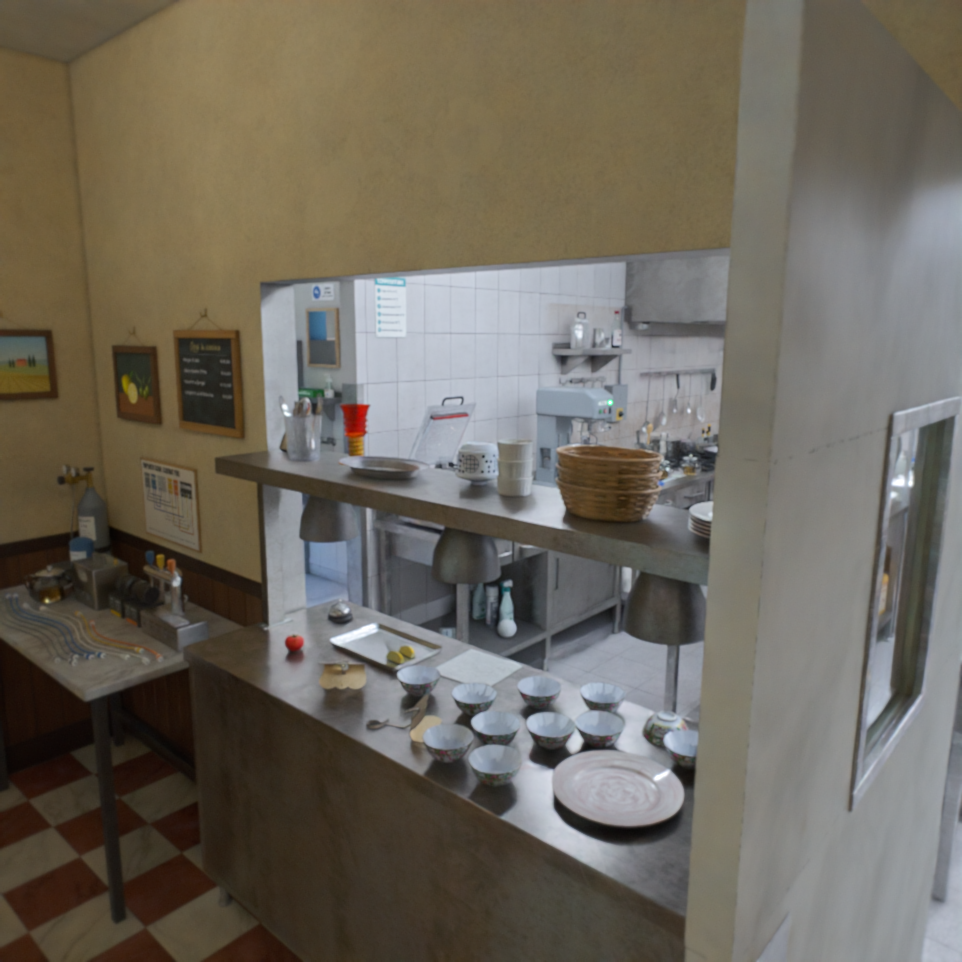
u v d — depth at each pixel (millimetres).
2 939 2364
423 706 1846
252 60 2270
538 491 1849
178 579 2494
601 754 1712
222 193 2468
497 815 1525
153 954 2310
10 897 2540
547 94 1616
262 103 2266
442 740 1762
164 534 3049
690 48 1402
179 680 3158
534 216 1680
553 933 1479
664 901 1295
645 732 1822
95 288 3180
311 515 2194
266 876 2208
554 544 1513
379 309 3847
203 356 2659
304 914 2095
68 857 2736
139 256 2892
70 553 3046
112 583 2883
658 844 1441
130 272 2957
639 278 5448
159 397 2929
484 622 4353
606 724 1825
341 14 1994
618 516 1534
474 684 1990
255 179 2340
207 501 2803
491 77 1705
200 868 2684
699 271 5148
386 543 3995
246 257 2428
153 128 2698
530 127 1655
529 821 1507
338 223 2113
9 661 3185
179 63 2532
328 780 1927
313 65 2093
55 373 3159
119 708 3450
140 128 2758
